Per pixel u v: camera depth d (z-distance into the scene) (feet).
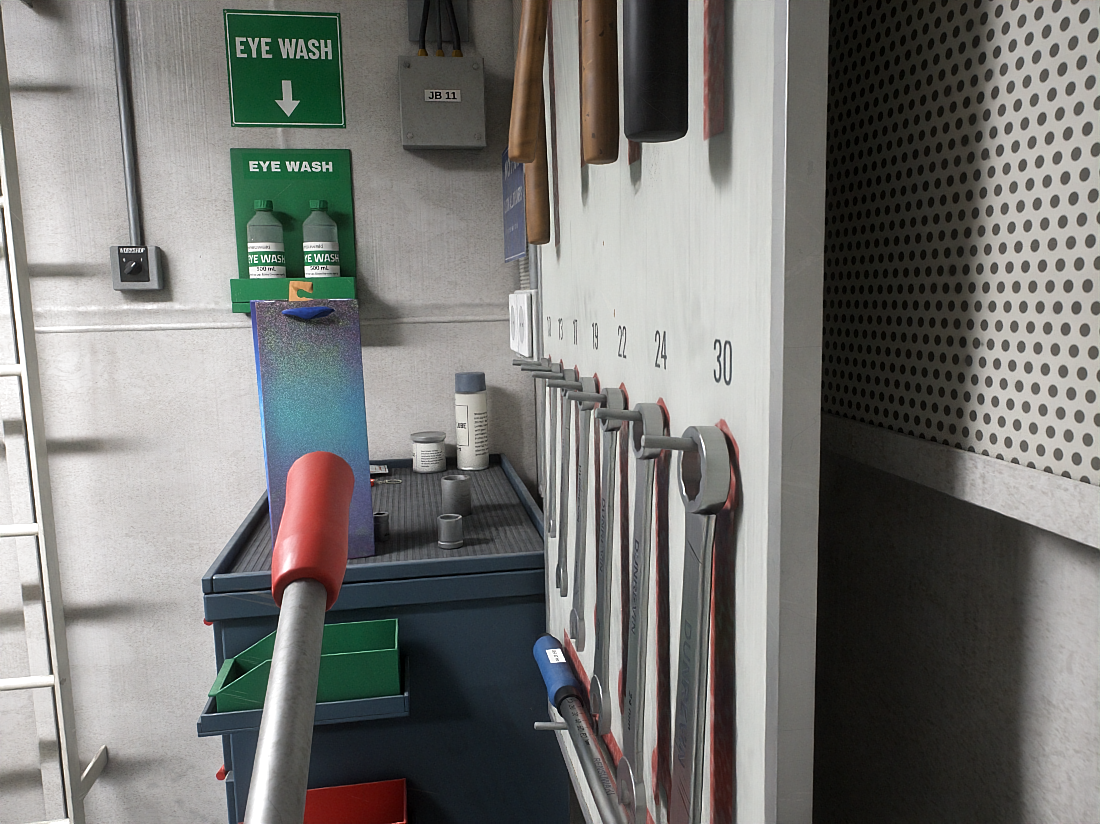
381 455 5.904
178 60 5.364
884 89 1.383
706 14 1.480
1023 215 1.086
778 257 1.219
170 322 5.556
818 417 1.242
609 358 2.313
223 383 5.662
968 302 1.200
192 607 5.817
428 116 5.431
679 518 1.762
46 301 5.413
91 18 5.250
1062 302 1.028
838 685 1.829
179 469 5.685
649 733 2.073
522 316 3.734
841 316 1.551
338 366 3.793
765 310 1.295
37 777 5.786
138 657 5.798
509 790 3.805
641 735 1.891
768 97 1.251
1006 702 1.304
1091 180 0.977
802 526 1.260
